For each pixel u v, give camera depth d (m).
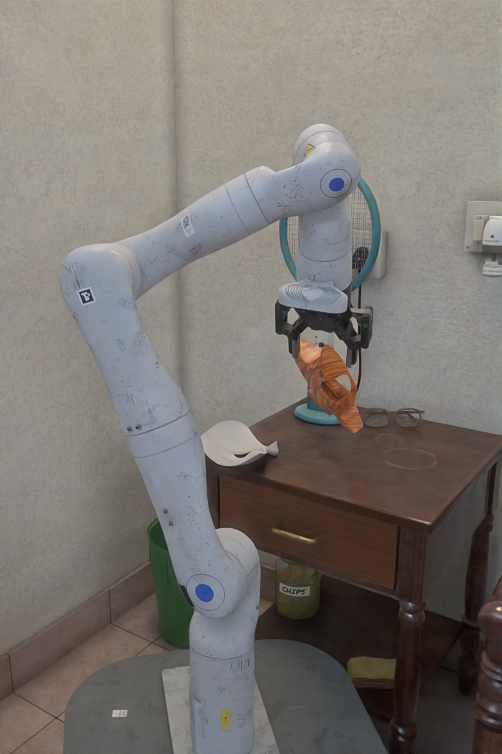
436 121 1.456
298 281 1.014
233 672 1.025
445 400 1.584
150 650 1.790
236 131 1.713
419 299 1.563
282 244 1.544
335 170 0.860
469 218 1.433
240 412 1.903
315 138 0.887
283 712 1.176
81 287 0.907
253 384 1.858
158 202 1.801
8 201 1.444
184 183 1.830
